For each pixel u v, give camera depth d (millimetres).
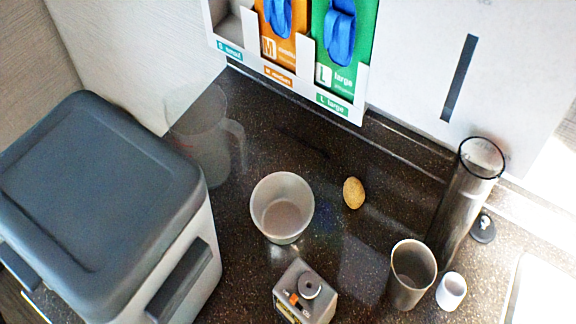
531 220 735
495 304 672
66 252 466
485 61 514
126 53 1340
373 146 859
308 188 739
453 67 545
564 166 658
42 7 1488
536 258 711
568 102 483
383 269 708
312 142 867
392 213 769
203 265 553
